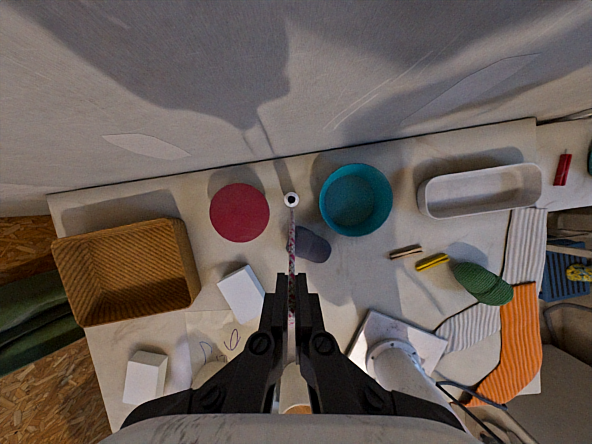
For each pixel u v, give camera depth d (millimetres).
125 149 241
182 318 444
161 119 182
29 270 744
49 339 683
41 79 117
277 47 118
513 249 408
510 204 392
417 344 427
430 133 398
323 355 73
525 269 412
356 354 432
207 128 216
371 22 111
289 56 127
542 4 118
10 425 652
